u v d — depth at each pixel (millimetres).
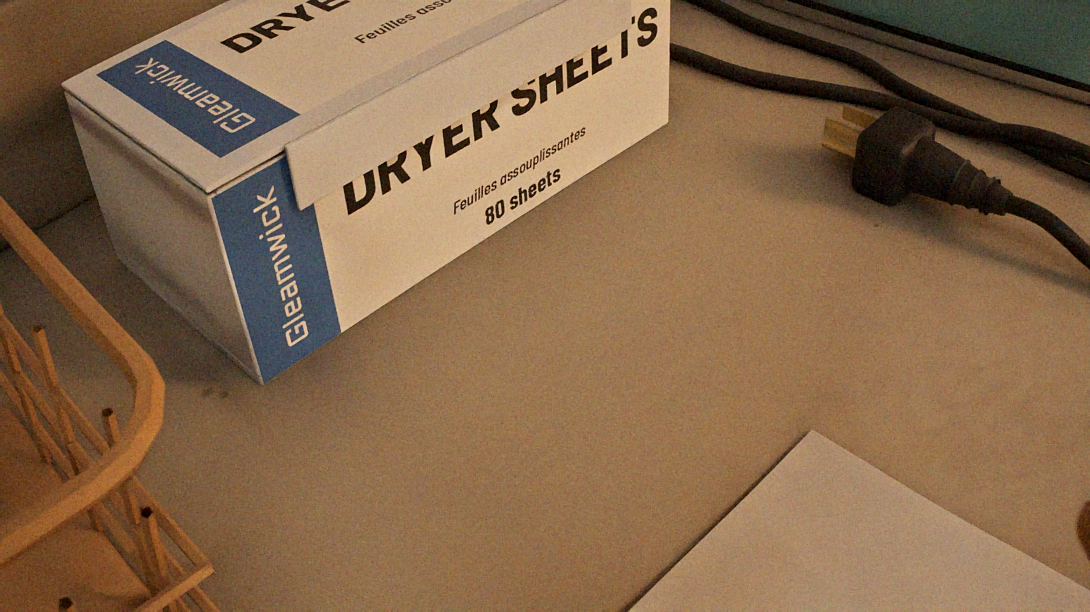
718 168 402
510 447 306
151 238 335
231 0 365
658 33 395
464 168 351
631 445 305
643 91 404
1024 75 439
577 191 395
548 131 374
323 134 298
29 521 164
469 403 320
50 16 359
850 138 385
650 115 414
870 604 260
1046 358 322
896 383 318
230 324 319
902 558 270
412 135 324
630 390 321
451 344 338
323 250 322
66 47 370
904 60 461
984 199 358
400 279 352
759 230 374
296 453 307
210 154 290
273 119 301
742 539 278
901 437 302
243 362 328
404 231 344
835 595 263
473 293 356
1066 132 417
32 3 351
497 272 363
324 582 274
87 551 276
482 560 278
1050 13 421
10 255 385
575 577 273
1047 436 298
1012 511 279
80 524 283
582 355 332
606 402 318
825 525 279
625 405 316
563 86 369
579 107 380
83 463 257
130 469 176
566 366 329
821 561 271
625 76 392
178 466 305
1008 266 355
